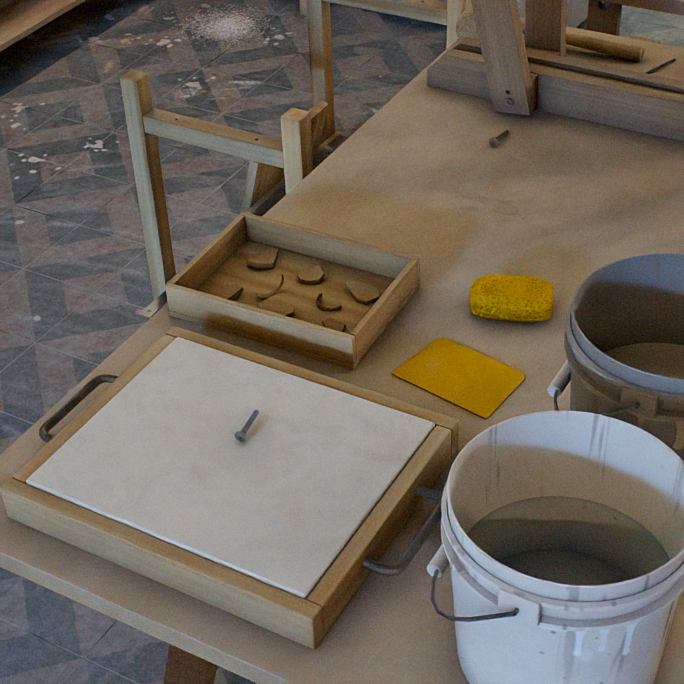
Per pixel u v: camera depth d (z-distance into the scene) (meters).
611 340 1.351
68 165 3.574
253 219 1.668
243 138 2.015
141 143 2.118
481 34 1.857
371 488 1.274
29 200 3.438
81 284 3.125
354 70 3.958
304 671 1.160
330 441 1.329
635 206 1.737
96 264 3.190
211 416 1.367
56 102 3.869
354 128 2.686
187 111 3.793
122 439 1.344
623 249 1.659
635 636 1.025
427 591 1.227
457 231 1.706
